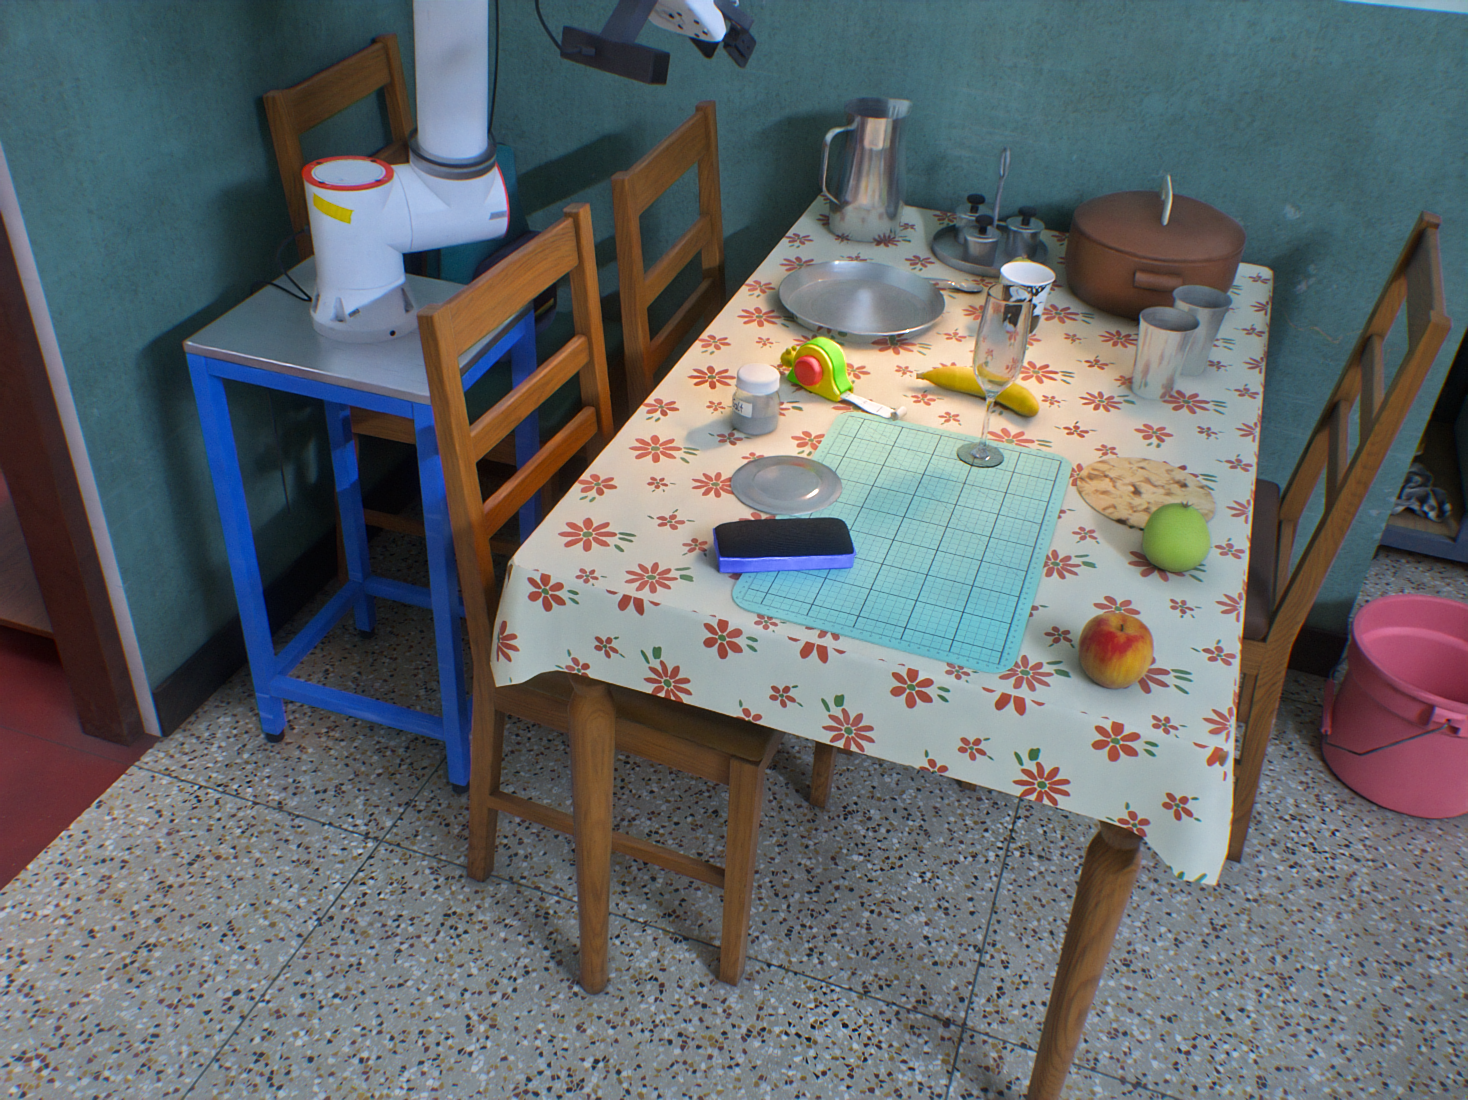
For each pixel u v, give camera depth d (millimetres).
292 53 2225
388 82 2415
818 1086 1850
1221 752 1297
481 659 1829
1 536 2575
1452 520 2887
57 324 1889
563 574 1462
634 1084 1839
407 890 2082
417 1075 1837
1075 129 2220
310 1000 1922
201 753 2294
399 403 1836
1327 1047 1946
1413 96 2042
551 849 2159
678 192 2512
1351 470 1799
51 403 1953
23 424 1949
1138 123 2184
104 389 2000
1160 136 2184
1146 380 1829
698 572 1477
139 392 2069
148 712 2295
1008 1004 1971
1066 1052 1675
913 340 1951
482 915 2051
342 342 1916
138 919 2021
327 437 2574
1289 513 2235
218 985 1936
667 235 2566
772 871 2145
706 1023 1919
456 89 1782
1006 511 1601
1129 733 1314
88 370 1962
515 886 2097
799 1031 1916
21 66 1742
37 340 1903
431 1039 1880
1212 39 2086
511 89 2513
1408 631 2408
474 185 1876
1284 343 2295
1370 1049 1948
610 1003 1938
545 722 1845
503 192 1917
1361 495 1811
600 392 1963
